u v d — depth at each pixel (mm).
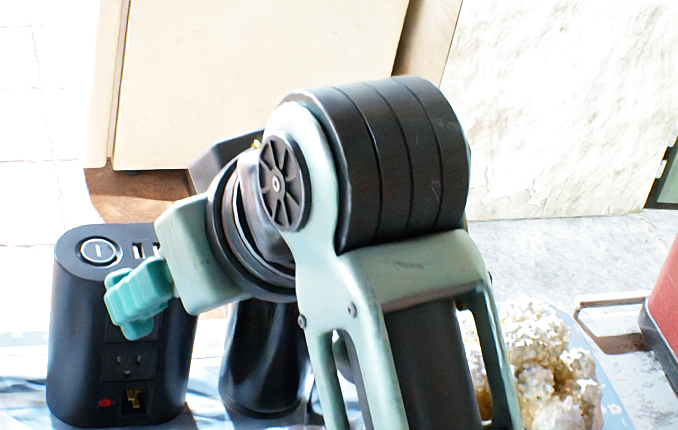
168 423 827
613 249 2554
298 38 2315
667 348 957
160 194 2420
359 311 459
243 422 841
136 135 2351
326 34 2327
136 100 2301
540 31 2282
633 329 1020
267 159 488
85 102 2280
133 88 2282
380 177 463
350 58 2377
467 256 483
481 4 2209
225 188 554
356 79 2413
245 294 565
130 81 2271
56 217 2309
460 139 480
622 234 2600
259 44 2300
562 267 2476
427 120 477
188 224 555
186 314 766
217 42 2271
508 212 2559
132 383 788
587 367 813
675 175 2639
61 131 2516
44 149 2460
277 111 486
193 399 848
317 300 485
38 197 2343
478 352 786
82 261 738
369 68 2405
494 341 480
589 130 2476
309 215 470
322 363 492
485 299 481
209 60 2291
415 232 484
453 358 477
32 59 2697
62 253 740
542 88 2374
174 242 565
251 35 2282
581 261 2503
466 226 517
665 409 952
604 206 2631
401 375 471
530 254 2489
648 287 2478
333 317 475
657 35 2369
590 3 2272
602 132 2489
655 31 2361
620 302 1020
